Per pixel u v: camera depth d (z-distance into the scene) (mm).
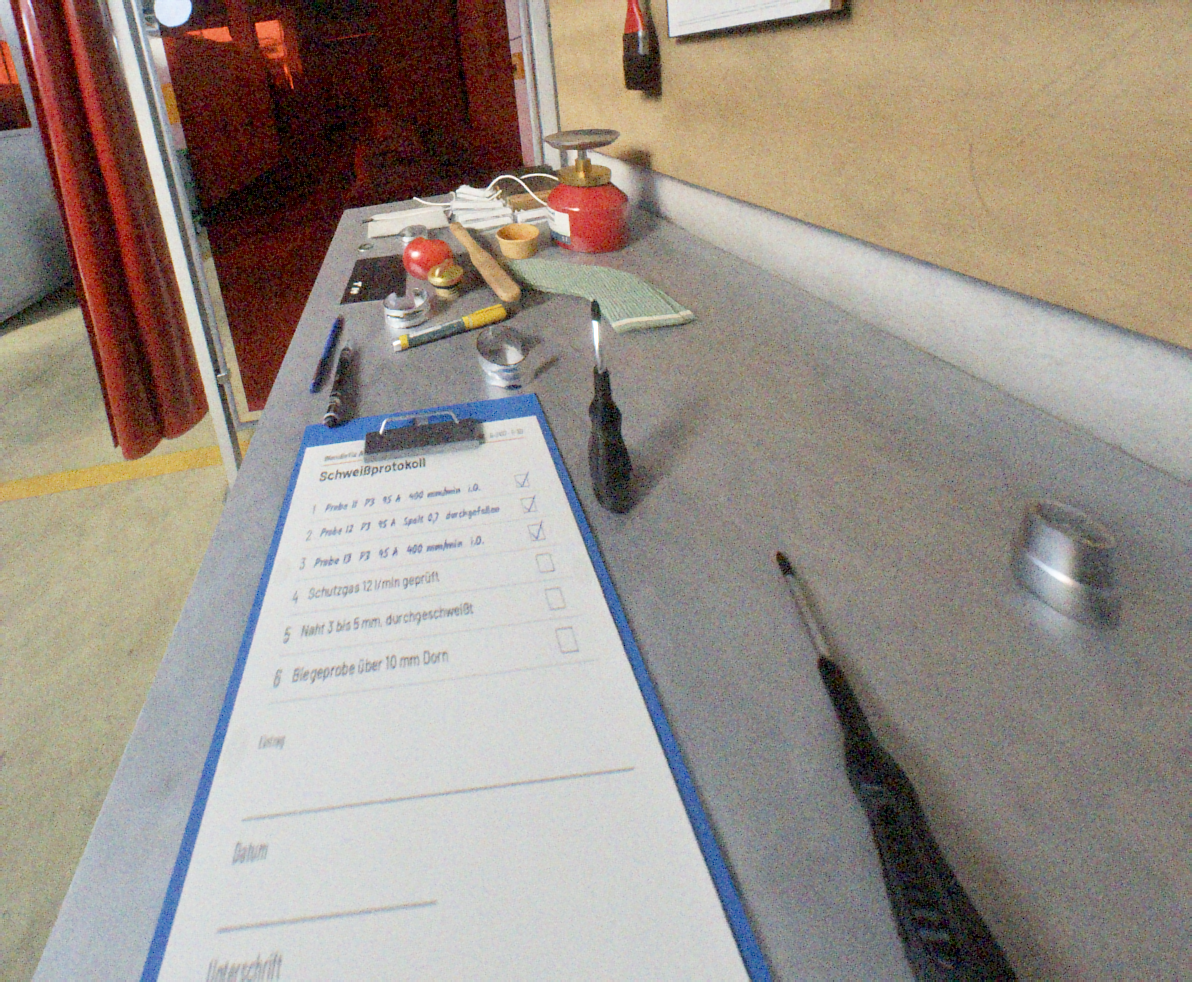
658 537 256
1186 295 222
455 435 337
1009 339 322
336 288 646
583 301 514
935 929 125
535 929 143
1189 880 138
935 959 123
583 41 866
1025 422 291
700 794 167
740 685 193
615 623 218
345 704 203
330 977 141
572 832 160
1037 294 276
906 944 127
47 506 1286
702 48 539
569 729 185
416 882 155
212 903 157
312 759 188
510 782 174
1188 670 179
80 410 1705
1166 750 161
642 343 425
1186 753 160
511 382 388
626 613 224
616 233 625
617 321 458
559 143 634
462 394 394
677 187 695
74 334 2355
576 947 140
